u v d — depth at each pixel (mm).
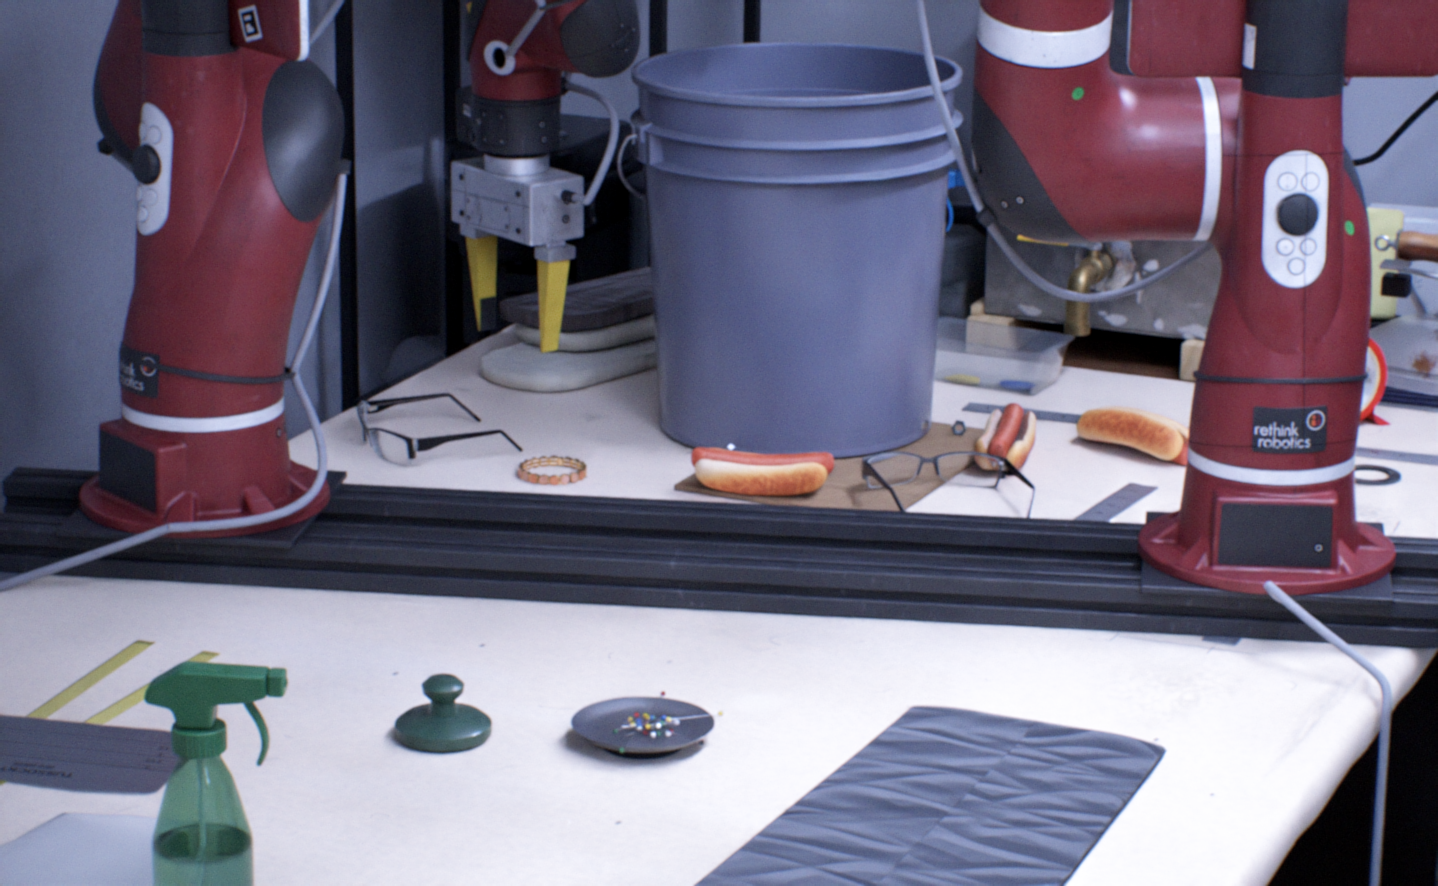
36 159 3684
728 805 2665
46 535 3112
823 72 3625
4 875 2526
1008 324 3840
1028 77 2954
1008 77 2962
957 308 3994
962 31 4174
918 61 3567
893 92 3360
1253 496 2993
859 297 3410
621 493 3365
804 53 3624
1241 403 2985
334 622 3023
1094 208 3006
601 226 4226
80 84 3740
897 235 3414
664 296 3478
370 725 2804
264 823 2619
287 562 3100
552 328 3517
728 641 2993
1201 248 3172
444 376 3724
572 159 4135
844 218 3380
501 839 2599
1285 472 2987
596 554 3070
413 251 4449
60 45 3698
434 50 4434
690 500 3348
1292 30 2913
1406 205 4026
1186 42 2964
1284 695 2893
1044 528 3152
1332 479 3005
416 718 2768
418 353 4495
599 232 4247
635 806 2660
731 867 2537
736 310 3414
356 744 2766
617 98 4364
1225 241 3025
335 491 3218
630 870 2552
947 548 3164
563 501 3211
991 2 2945
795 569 3043
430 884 2523
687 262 3432
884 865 2540
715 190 3387
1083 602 3028
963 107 4197
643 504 3204
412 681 2896
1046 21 2926
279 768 2718
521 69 3422
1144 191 2998
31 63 3655
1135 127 2993
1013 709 2855
